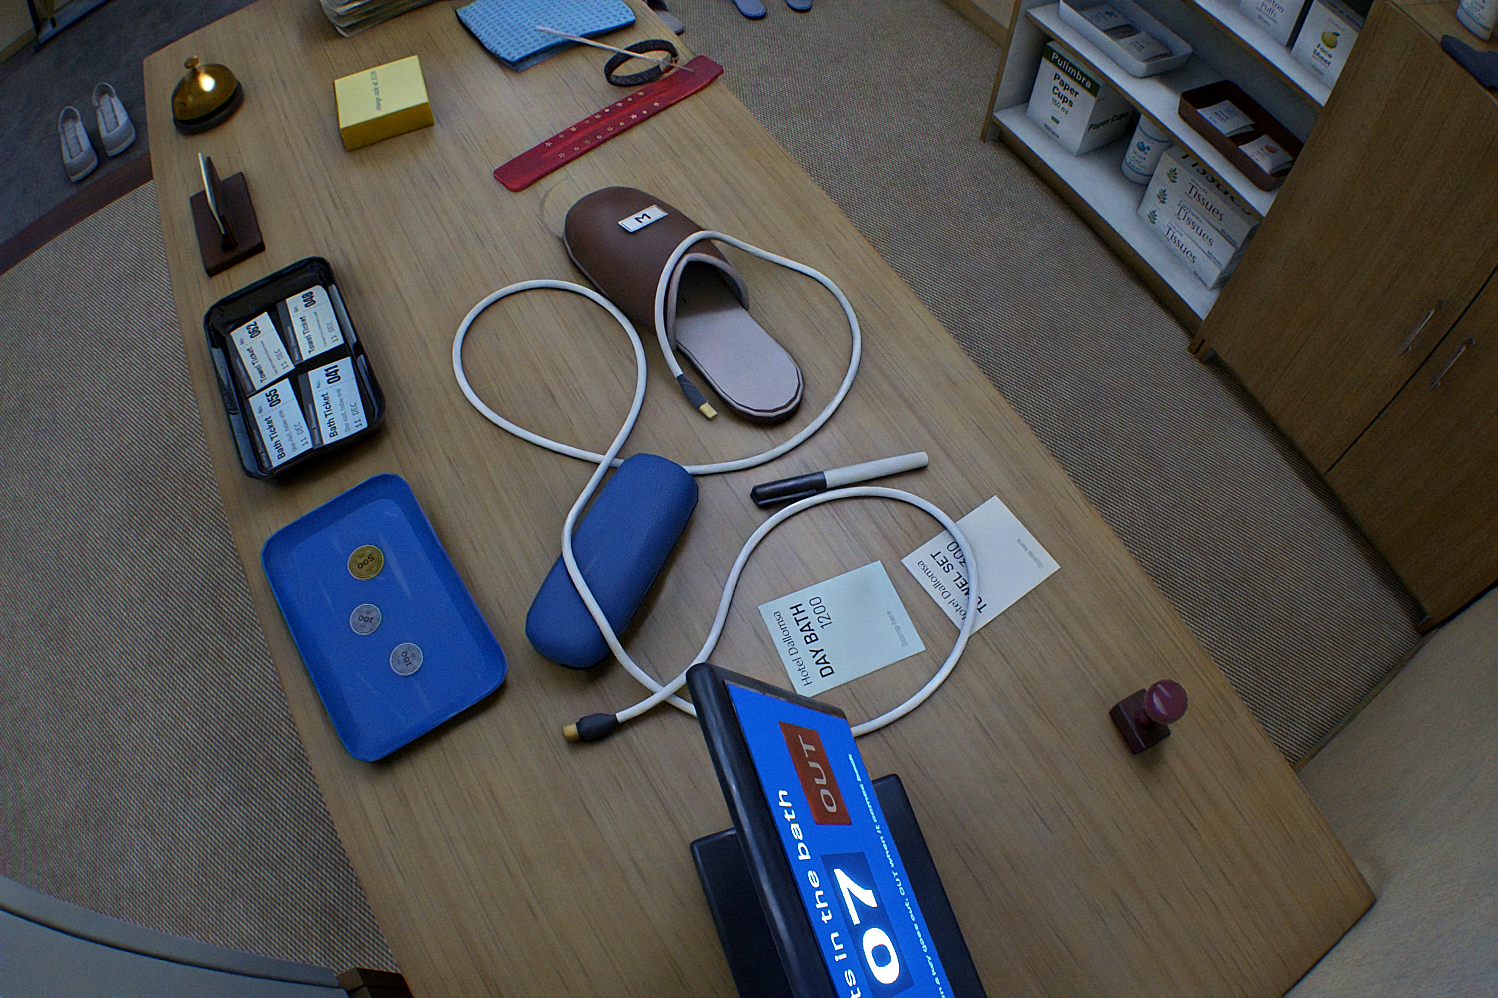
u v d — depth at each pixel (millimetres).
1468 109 986
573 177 828
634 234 721
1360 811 821
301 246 782
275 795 1312
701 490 679
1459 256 1128
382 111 829
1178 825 575
